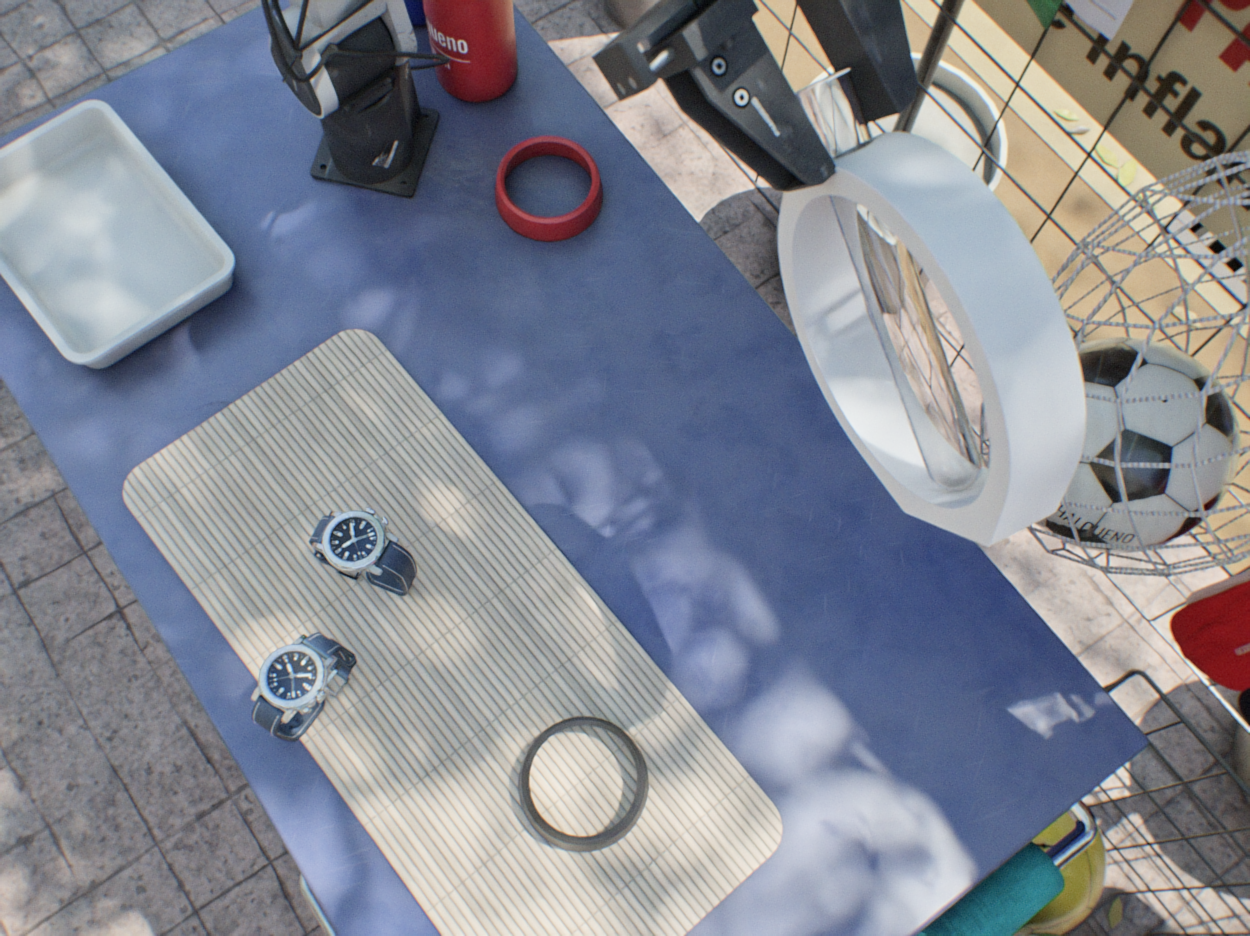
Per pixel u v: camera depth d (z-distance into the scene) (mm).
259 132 1012
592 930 790
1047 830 1370
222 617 860
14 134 1005
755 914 798
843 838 816
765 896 802
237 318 949
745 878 806
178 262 962
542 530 891
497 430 919
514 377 936
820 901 802
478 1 921
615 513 897
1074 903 1368
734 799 821
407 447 909
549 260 974
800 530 895
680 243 982
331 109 885
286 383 926
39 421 914
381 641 855
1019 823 823
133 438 911
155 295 951
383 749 828
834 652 862
